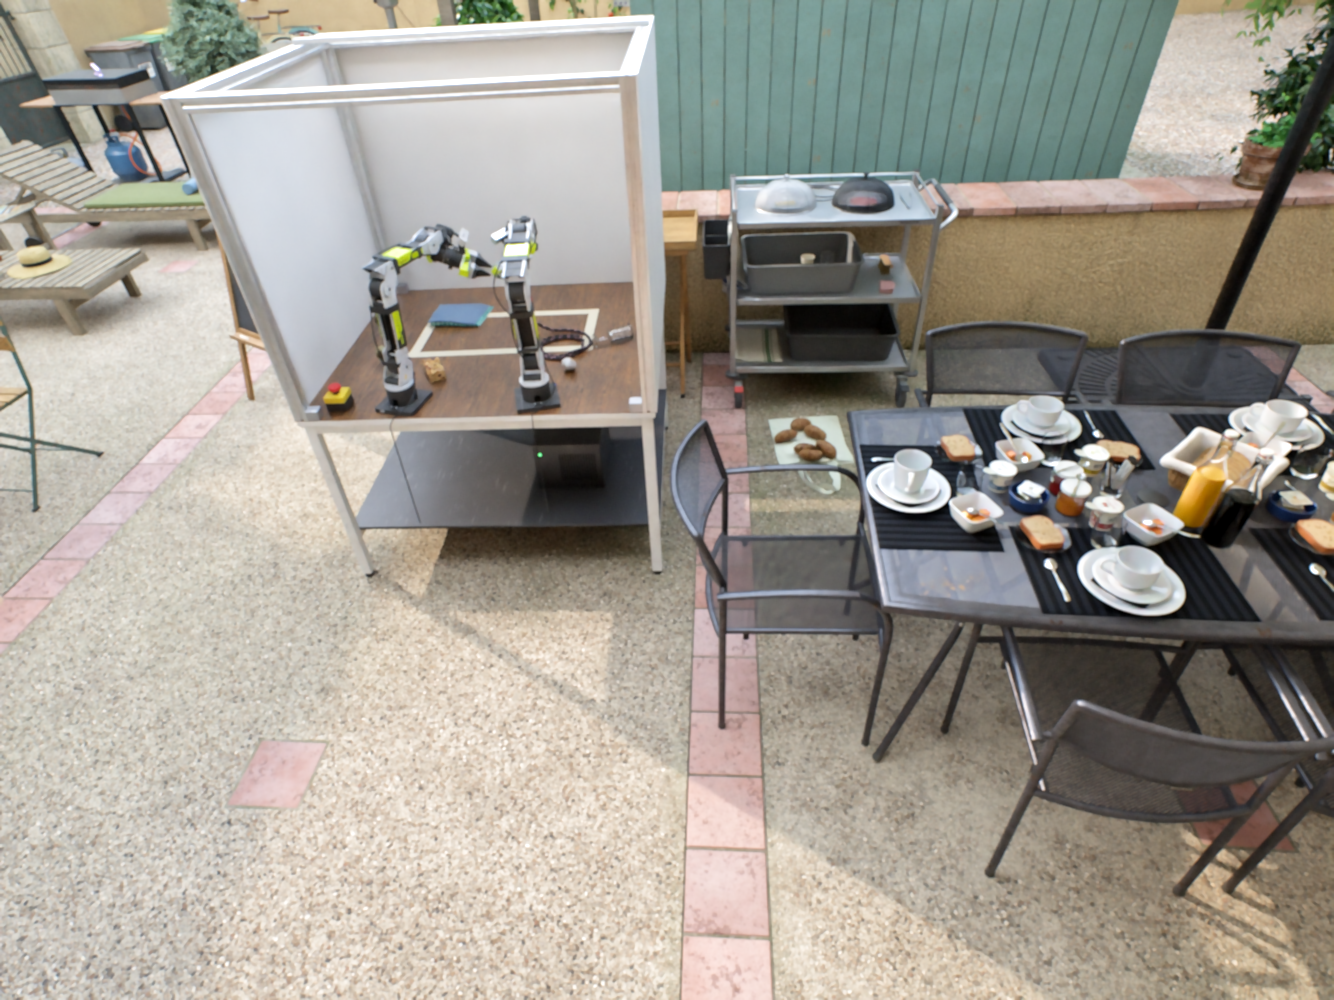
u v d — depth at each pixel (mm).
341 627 2778
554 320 2992
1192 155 5652
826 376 3982
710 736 2350
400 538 3148
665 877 2023
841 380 3944
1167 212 3619
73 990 1891
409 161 2962
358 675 2602
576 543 3070
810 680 2495
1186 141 5928
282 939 1950
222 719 2488
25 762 2403
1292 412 2156
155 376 4372
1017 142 4047
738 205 3436
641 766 2282
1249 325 3945
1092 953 1837
